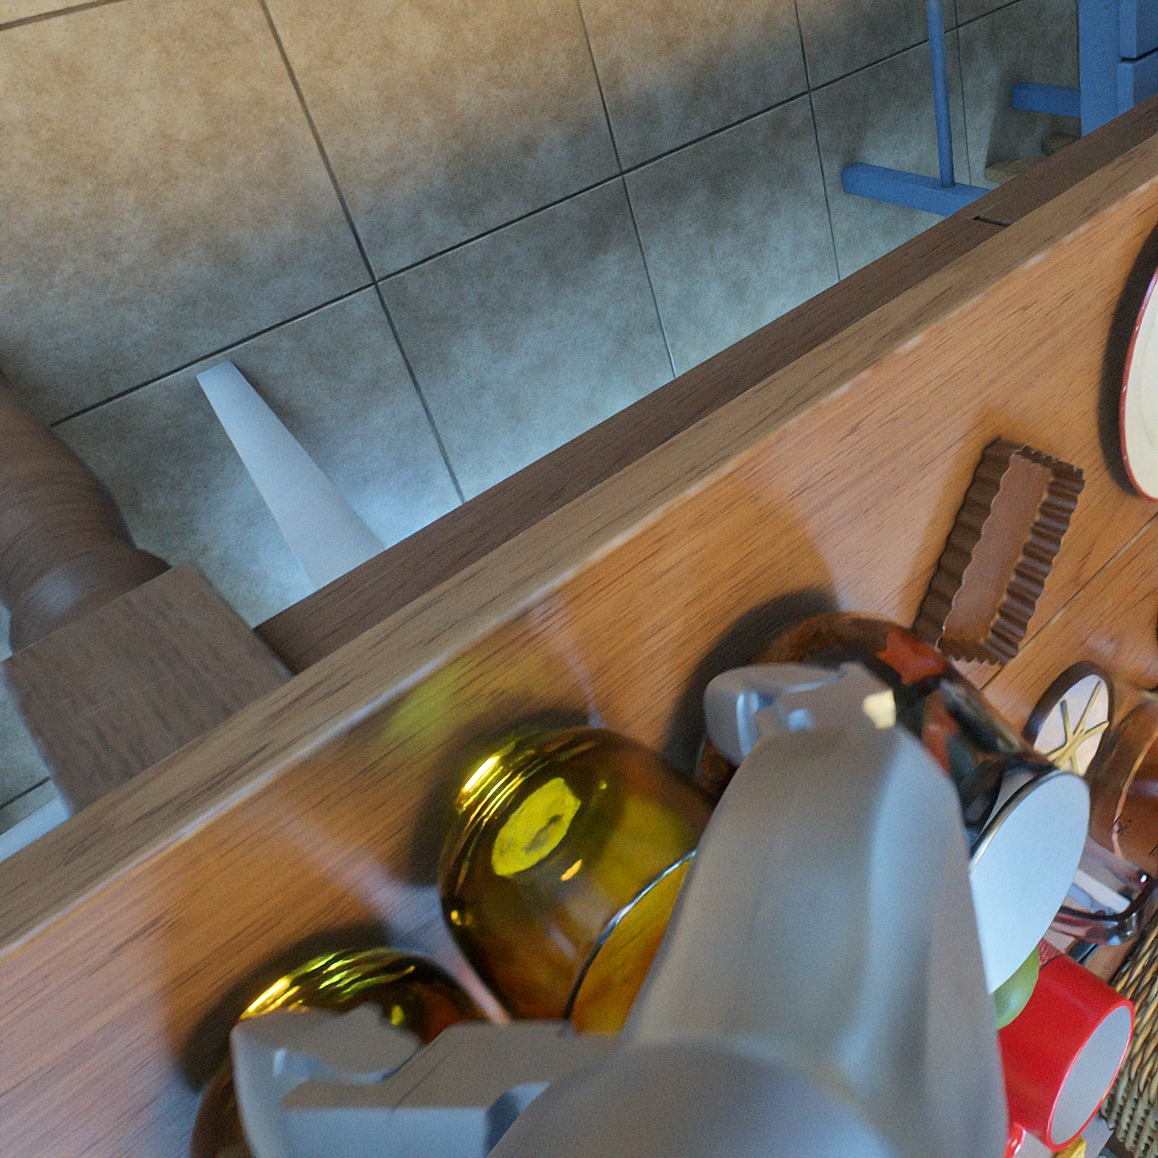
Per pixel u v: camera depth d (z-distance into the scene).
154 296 0.938
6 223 0.851
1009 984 0.519
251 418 0.916
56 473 0.527
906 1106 0.137
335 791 0.312
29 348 0.884
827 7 1.395
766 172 1.398
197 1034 0.301
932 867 0.171
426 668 0.324
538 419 1.252
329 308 1.048
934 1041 0.150
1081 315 0.536
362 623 0.428
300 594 1.106
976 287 0.479
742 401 0.425
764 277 1.445
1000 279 0.482
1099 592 0.636
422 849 0.339
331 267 1.038
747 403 0.423
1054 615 0.607
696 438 0.407
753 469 0.399
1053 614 0.602
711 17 1.272
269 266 0.998
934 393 0.466
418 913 0.345
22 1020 0.267
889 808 0.169
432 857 0.343
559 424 1.275
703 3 1.259
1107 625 0.656
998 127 1.717
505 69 1.109
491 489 0.494
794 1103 0.119
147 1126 0.298
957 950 0.174
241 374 0.973
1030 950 0.382
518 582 0.351
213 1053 0.307
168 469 0.984
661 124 1.263
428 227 1.096
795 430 0.410
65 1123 0.282
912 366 0.450
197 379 0.981
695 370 0.560
